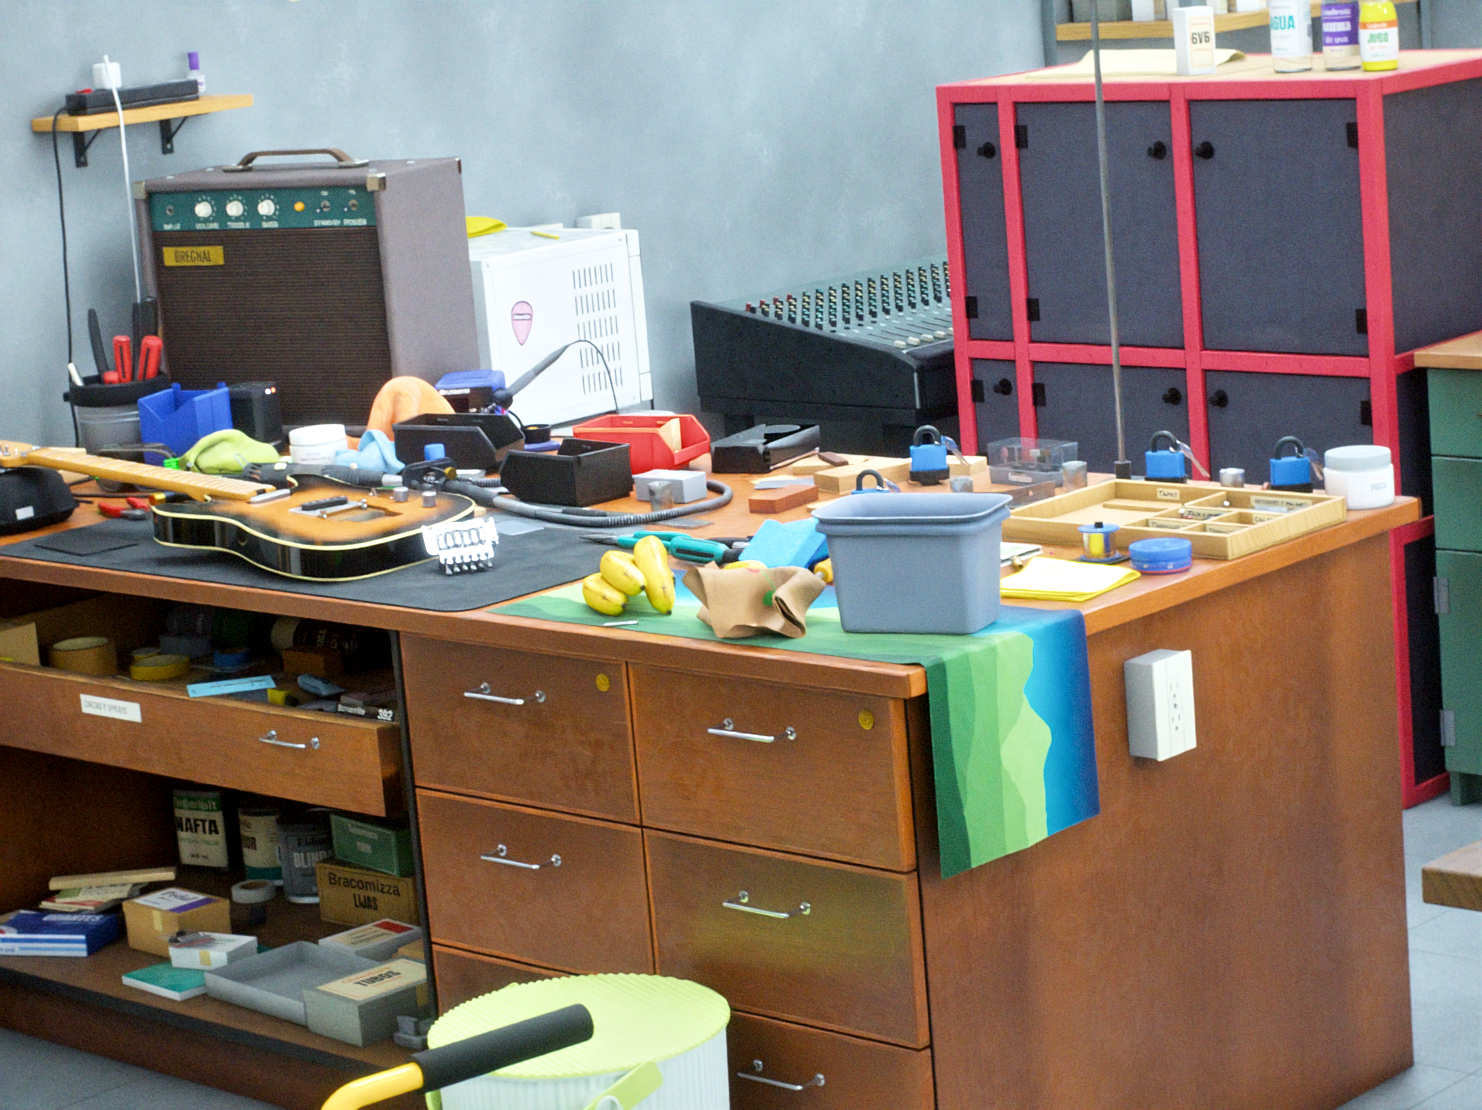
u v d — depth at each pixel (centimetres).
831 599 425.6
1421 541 588.6
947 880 398.2
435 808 446.1
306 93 626.0
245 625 540.1
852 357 656.1
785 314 679.4
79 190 592.3
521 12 661.7
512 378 596.6
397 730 450.0
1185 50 603.0
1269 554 433.7
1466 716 582.6
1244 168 587.2
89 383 572.0
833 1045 406.3
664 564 427.4
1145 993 426.9
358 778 451.8
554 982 419.3
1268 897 444.3
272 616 543.0
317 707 502.4
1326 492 455.8
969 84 624.0
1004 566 436.6
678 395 699.6
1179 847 429.7
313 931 524.8
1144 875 425.0
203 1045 502.4
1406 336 580.8
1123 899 422.3
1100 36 763.4
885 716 390.6
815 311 680.1
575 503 497.6
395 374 561.8
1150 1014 428.0
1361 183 571.4
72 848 553.2
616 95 681.2
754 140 709.9
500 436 539.7
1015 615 408.9
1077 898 415.8
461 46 651.5
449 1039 401.9
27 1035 532.7
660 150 690.9
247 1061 496.0
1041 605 413.5
